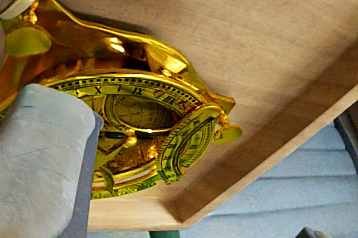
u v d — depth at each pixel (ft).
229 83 0.627
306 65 0.630
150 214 0.933
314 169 2.943
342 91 0.607
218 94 0.646
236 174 0.810
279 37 0.557
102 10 0.447
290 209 2.604
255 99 0.684
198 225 2.208
